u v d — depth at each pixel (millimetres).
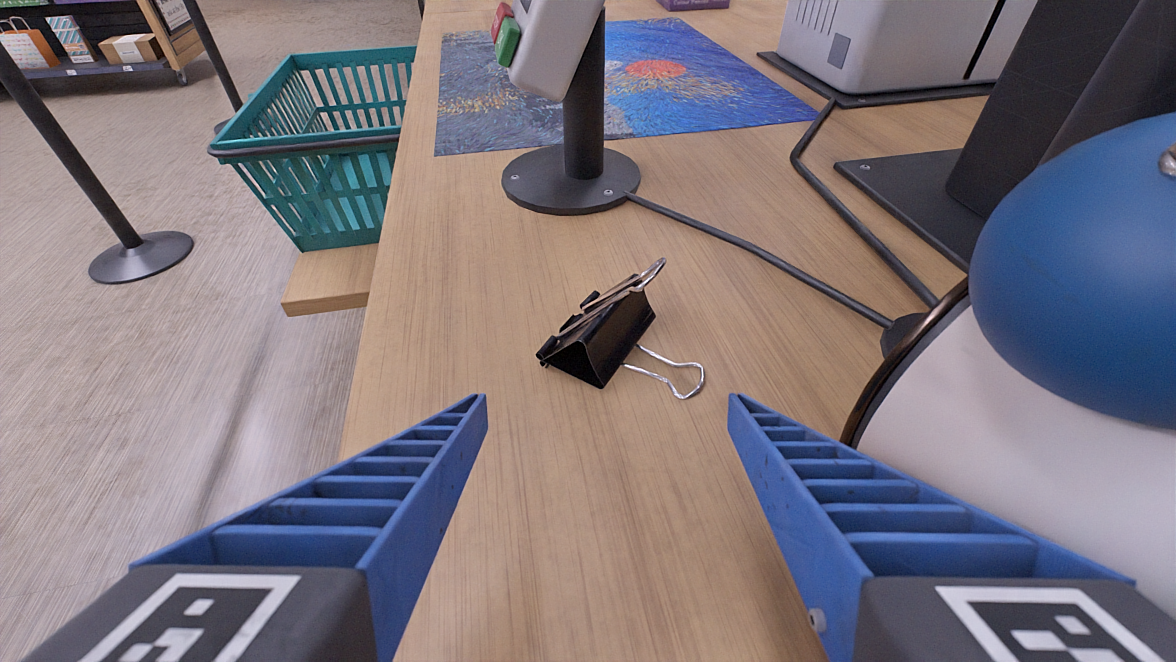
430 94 509
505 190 347
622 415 210
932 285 269
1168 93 138
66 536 1104
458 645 149
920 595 65
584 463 193
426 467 105
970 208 312
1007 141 282
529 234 313
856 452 105
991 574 77
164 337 1571
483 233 315
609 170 363
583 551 169
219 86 3394
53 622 977
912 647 59
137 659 58
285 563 82
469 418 128
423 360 235
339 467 103
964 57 461
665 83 518
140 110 3079
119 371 1467
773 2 801
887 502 93
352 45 4113
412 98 501
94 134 2808
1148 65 138
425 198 350
